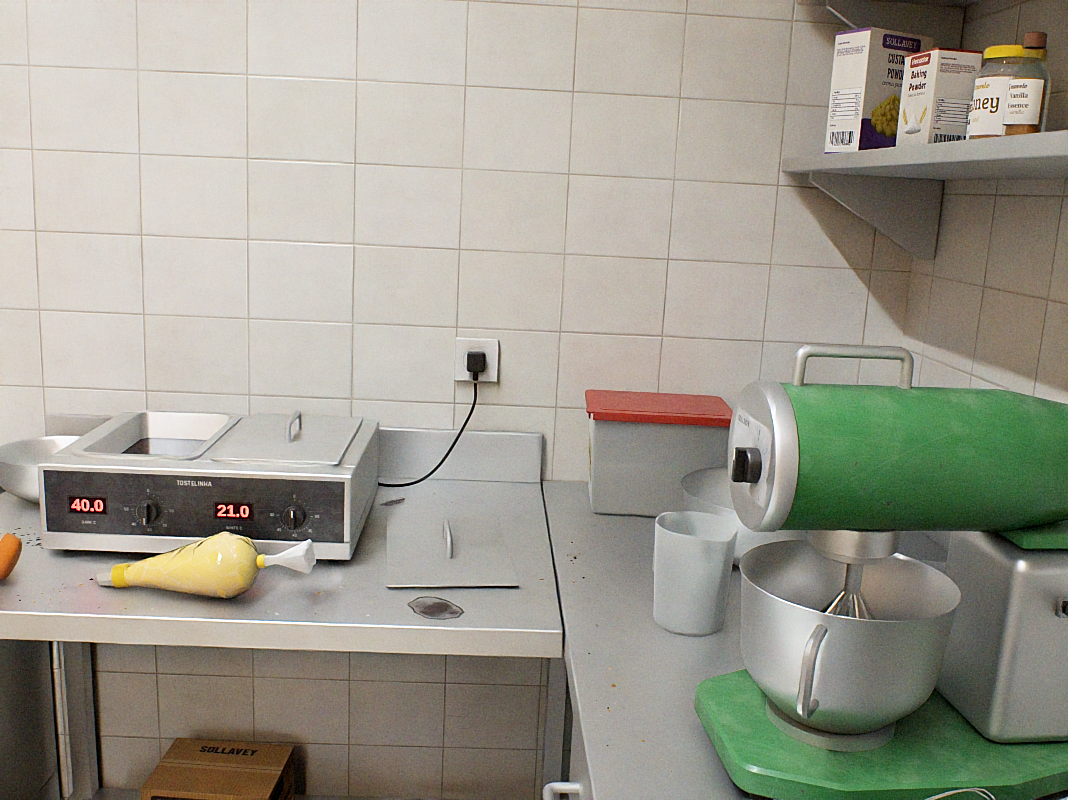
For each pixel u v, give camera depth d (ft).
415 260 6.233
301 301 6.260
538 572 4.976
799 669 3.098
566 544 5.393
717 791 3.195
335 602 4.496
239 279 6.216
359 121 6.043
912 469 2.998
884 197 5.914
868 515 3.056
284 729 6.877
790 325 6.411
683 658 4.119
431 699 6.870
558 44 5.992
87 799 6.657
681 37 6.010
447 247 6.223
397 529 5.424
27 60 5.891
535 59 6.005
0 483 5.484
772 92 6.098
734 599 4.758
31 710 6.367
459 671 6.833
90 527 4.804
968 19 5.672
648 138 6.129
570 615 4.487
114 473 4.752
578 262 6.274
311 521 4.840
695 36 6.011
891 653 3.006
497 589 4.738
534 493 6.273
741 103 6.105
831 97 5.430
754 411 3.149
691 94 6.083
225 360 6.320
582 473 6.567
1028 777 3.107
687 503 5.205
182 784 6.022
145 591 4.499
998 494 3.050
